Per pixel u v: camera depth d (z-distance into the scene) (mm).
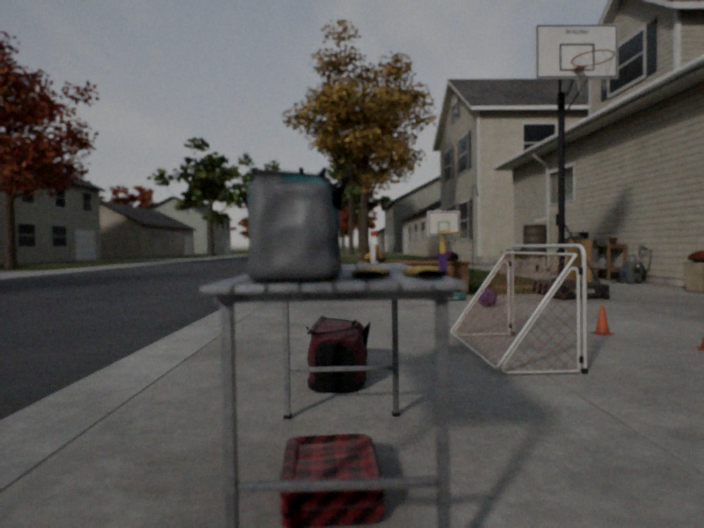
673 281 7576
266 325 4326
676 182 7452
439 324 996
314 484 1002
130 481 1451
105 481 1453
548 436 1744
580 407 2047
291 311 5247
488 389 2320
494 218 17104
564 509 1264
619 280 8877
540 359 2906
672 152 7531
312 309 5389
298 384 2451
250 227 962
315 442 1525
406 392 2291
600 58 6076
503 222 17121
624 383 2386
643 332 3727
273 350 3270
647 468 1486
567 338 3535
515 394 2236
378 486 1006
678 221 7415
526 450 1628
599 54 6074
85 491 1395
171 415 2022
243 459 1591
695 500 1298
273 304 5917
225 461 992
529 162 13332
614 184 9156
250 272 963
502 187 17080
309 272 958
